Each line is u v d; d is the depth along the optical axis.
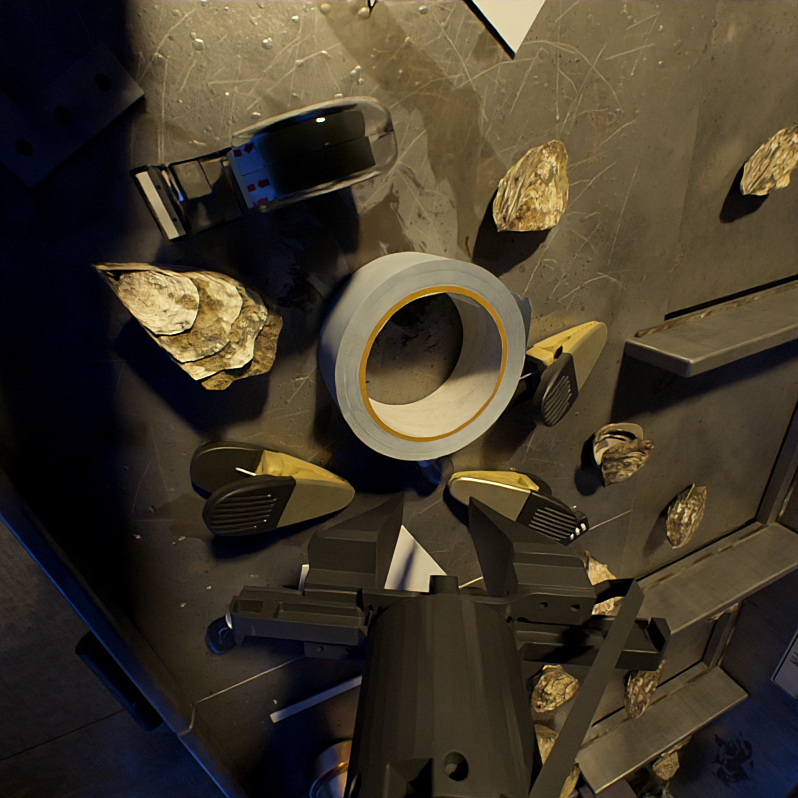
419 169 0.217
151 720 0.338
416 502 0.312
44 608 1.194
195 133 0.178
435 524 0.329
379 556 0.182
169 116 0.173
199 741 0.311
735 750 0.747
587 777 0.622
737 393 0.433
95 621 0.238
